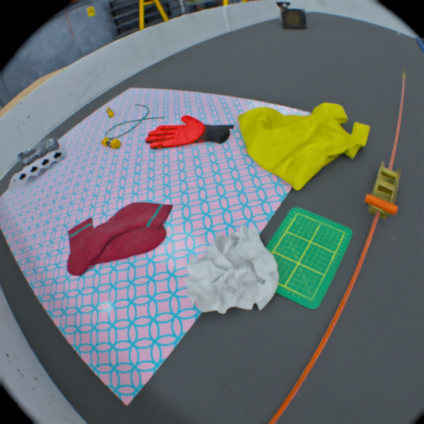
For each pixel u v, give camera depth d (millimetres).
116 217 581
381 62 1085
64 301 474
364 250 442
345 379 323
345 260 446
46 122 1036
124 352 399
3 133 844
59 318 450
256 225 522
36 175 785
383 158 593
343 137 572
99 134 886
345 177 568
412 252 426
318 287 422
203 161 669
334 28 1723
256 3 1837
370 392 299
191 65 1219
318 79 923
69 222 616
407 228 460
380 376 310
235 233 512
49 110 1020
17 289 509
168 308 442
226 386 350
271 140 608
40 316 457
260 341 387
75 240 562
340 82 896
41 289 499
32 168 791
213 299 430
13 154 943
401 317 360
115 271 503
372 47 1307
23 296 494
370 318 373
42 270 533
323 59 1094
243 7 1747
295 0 2293
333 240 472
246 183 597
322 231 488
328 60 1083
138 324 429
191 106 881
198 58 1292
